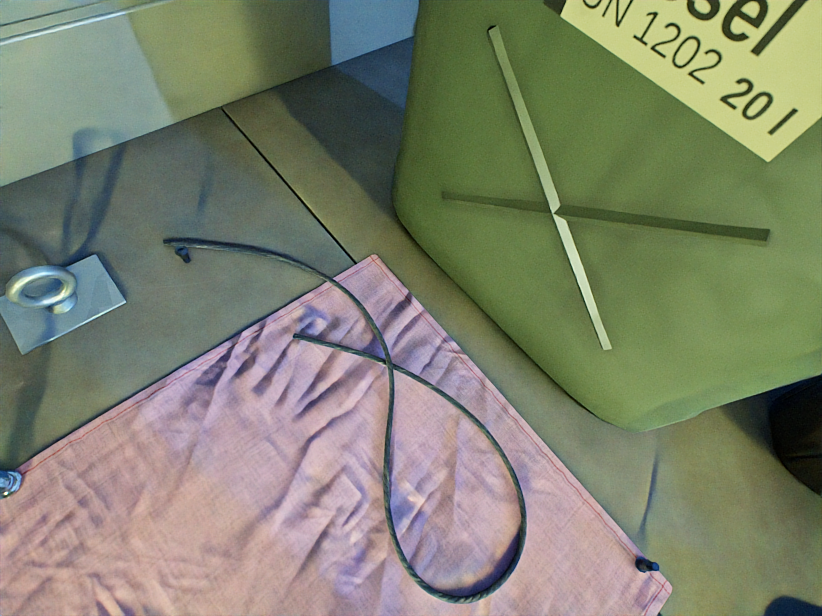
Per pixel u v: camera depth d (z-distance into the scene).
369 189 0.460
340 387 0.357
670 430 0.382
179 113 0.460
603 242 0.253
